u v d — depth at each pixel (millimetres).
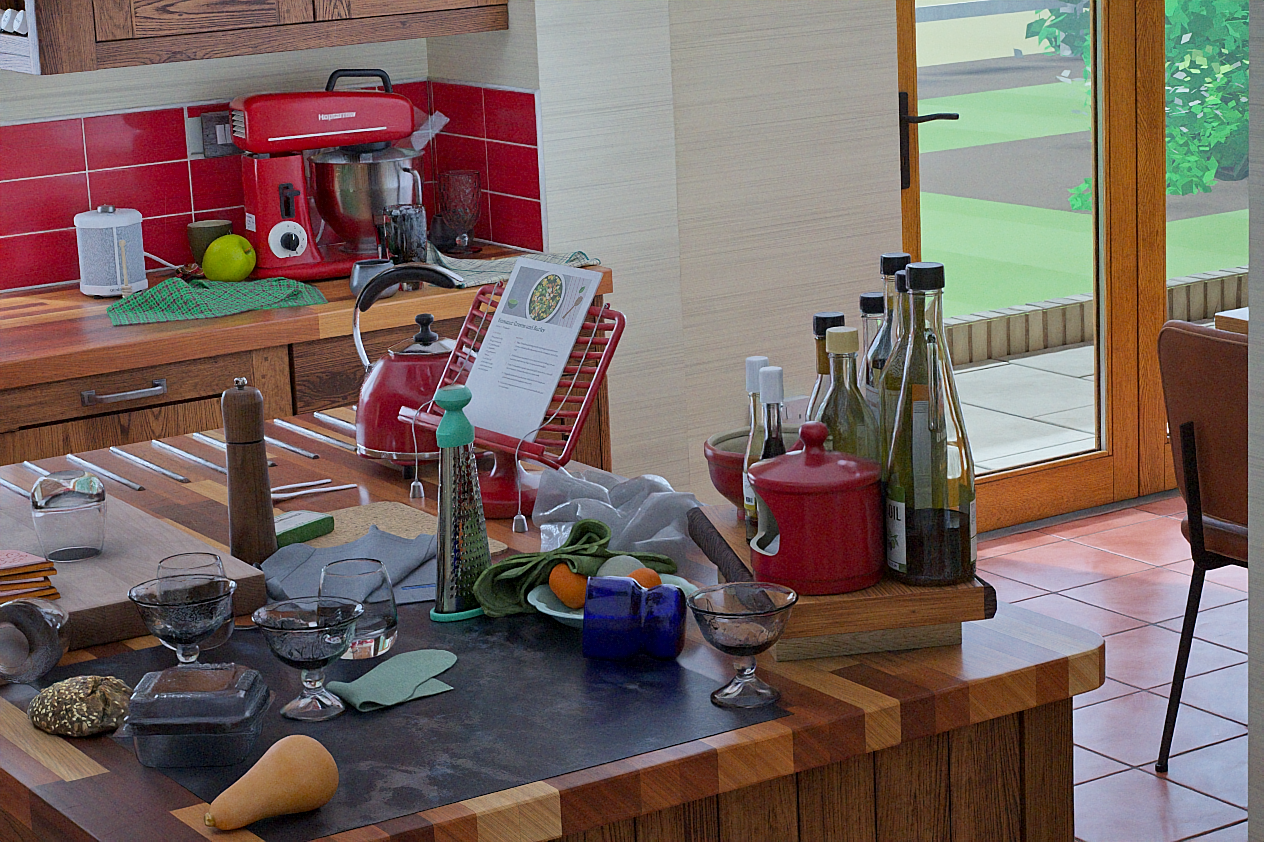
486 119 5431
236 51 5015
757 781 2558
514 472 3420
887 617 2719
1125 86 6621
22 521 3293
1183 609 5970
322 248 5315
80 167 5244
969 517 2732
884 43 6062
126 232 5056
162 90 5315
